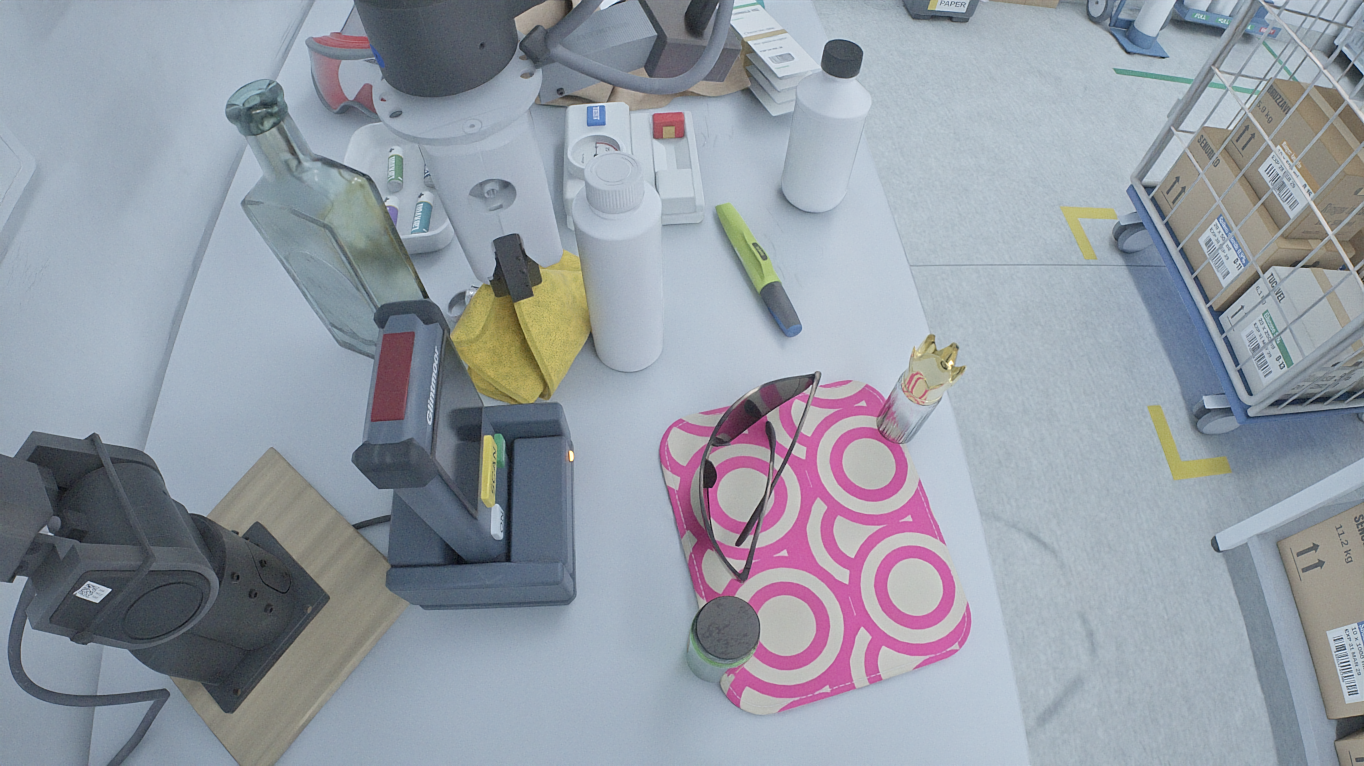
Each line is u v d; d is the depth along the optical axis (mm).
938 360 393
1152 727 1149
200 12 535
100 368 433
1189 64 2182
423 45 219
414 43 218
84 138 404
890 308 503
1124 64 2140
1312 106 1077
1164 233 1441
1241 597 1258
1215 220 1338
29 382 361
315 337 495
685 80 263
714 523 424
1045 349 1550
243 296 515
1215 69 1182
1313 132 1040
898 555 414
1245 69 2210
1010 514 1363
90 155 412
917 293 512
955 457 448
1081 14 2291
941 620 394
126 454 287
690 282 514
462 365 311
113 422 445
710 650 294
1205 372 1524
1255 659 1194
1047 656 1226
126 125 451
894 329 495
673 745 369
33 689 262
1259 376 1252
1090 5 2254
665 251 527
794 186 522
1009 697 375
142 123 471
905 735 368
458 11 211
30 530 209
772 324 496
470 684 383
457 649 393
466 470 306
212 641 338
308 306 509
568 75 279
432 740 368
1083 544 1329
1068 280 1649
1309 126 1046
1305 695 1026
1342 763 949
